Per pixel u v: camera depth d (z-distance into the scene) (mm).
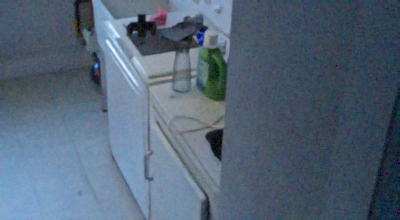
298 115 1430
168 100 2522
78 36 4303
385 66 1048
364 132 1138
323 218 1344
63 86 4410
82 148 3775
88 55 4630
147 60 2788
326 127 1329
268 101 1557
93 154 3727
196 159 2238
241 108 1715
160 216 2723
